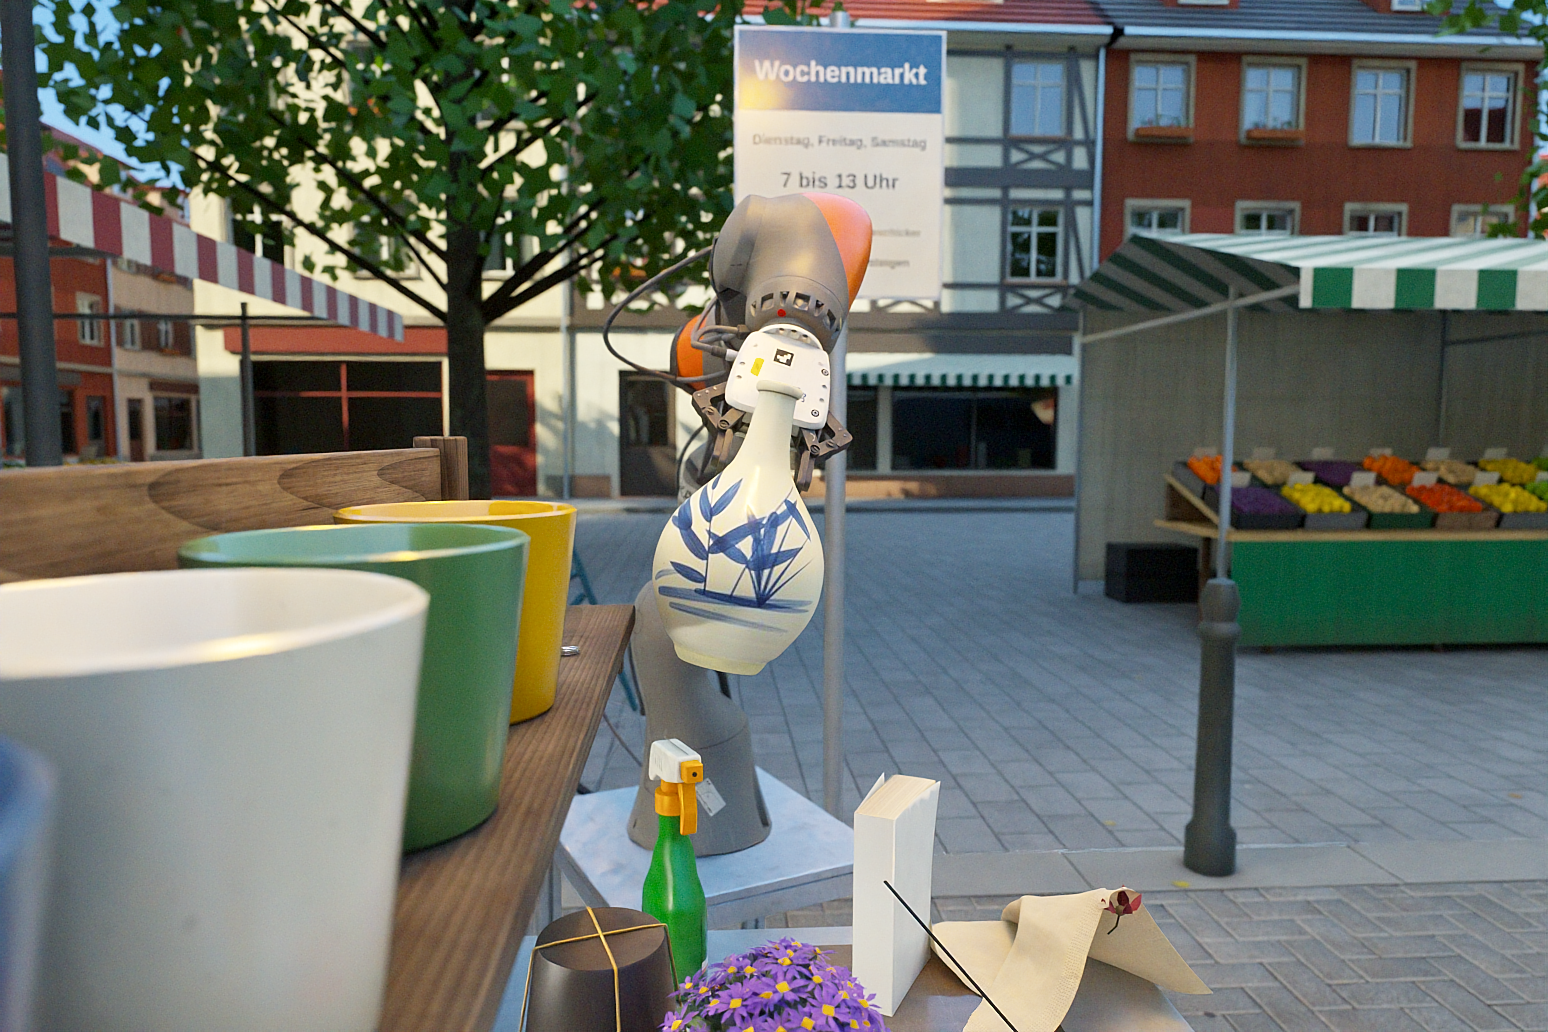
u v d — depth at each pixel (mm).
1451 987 2470
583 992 585
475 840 401
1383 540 6079
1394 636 6140
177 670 199
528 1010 615
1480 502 6318
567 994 587
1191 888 3006
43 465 2780
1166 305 8398
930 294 2887
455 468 898
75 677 191
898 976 869
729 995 553
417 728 377
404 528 480
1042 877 3076
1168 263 7471
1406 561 6101
